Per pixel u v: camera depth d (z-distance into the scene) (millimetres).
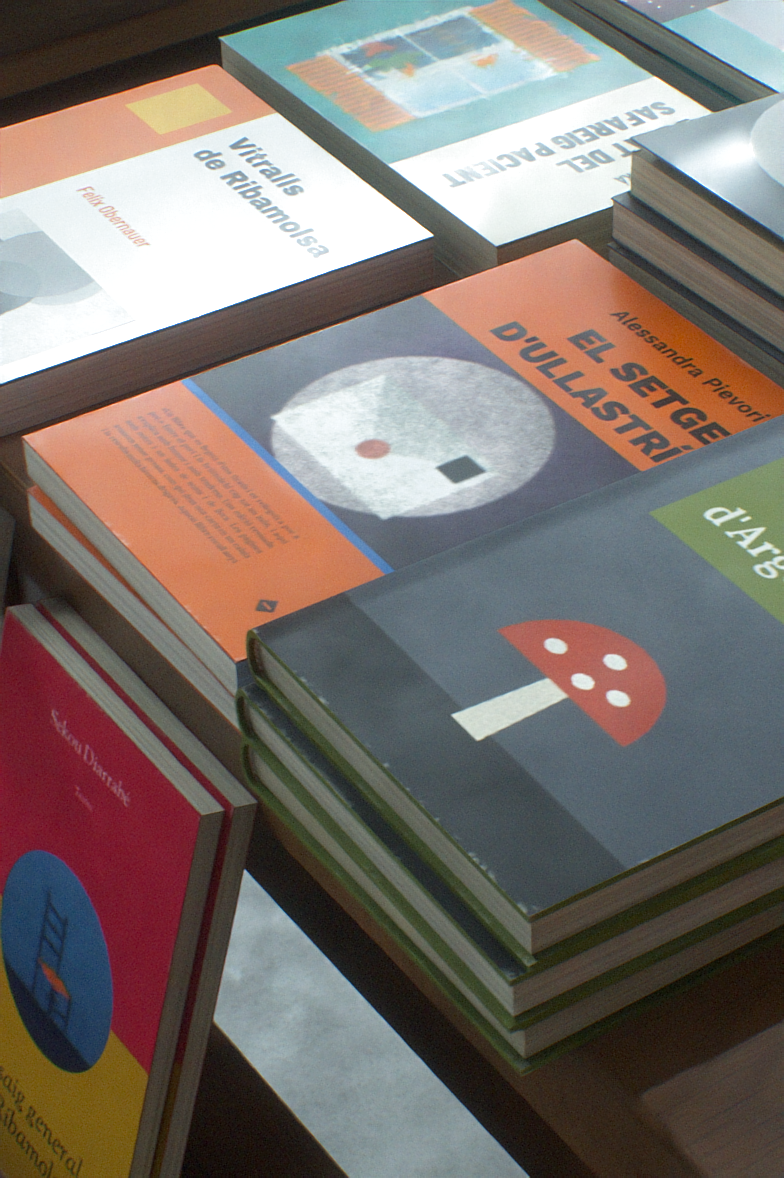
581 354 967
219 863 893
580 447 923
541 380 955
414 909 769
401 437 931
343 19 1187
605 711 775
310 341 979
